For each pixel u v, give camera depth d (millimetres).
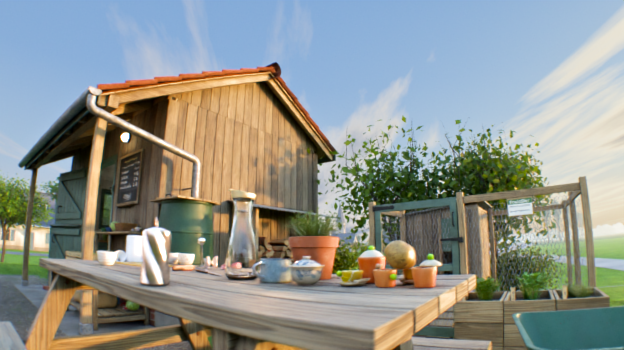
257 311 467
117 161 4256
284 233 4961
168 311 585
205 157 3951
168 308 586
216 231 3943
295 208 5249
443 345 1179
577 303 1703
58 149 4024
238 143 4429
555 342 1015
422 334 2752
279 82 5012
